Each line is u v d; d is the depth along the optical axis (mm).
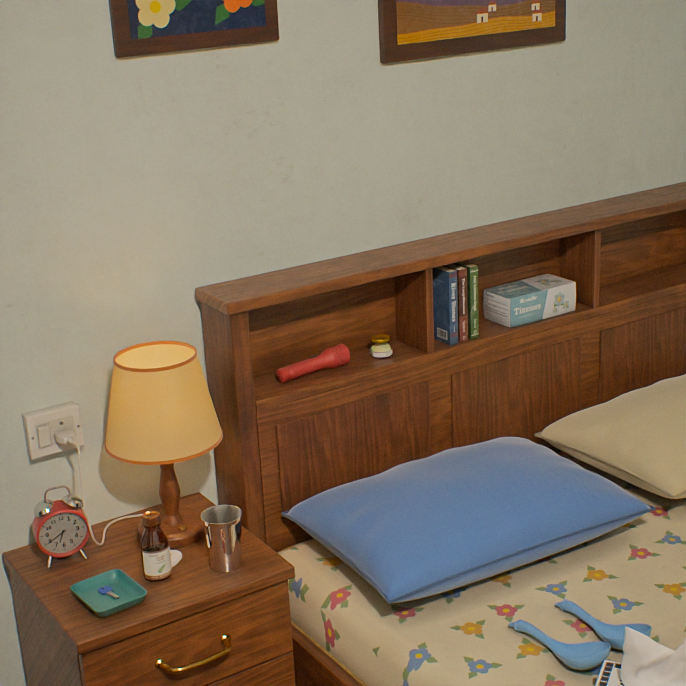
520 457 2498
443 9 2571
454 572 2231
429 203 2704
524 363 2780
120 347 2384
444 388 2674
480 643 2146
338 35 2472
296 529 2550
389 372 2579
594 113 2902
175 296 2421
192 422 2236
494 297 2779
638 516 2435
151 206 2344
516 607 2254
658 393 2780
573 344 2850
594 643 2079
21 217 2212
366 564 2254
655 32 2942
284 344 2560
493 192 2795
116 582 2208
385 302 2675
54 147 2212
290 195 2506
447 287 2630
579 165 2918
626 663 1859
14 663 2433
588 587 2305
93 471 2421
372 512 2344
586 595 2279
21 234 2219
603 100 2907
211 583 2194
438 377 2656
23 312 2259
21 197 2202
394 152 2618
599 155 2945
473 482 2391
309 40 2439
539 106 2805
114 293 2348
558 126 2851
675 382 2840
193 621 2161
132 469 2467
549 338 2808
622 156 2987
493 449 2541
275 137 2453
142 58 2260
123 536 2379
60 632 2101
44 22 2145
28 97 2163
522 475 2415
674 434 2605
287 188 2497
